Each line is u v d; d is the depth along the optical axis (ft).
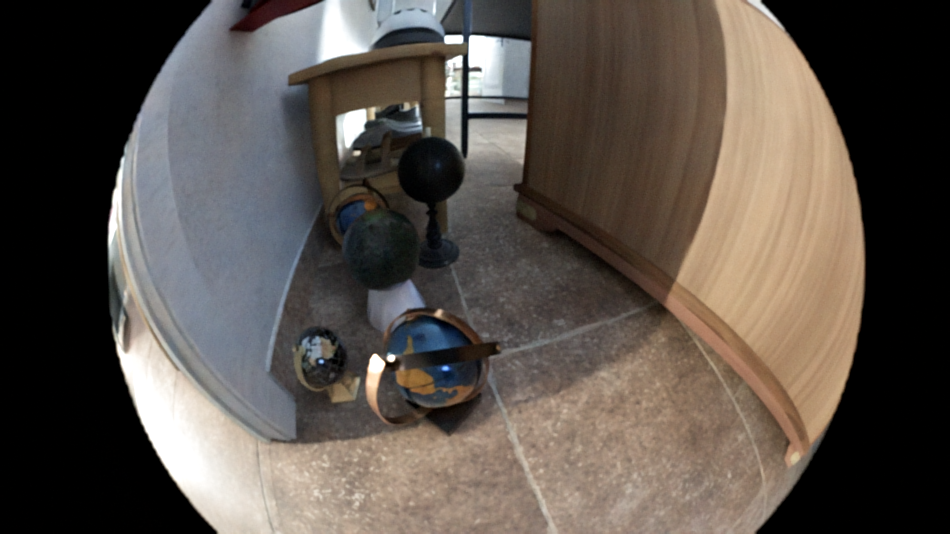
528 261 1.969
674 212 1.192
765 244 0.712
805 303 0.453
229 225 0.719
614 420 1.030
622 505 0.656
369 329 1.436
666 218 1.250
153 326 0.194
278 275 1.206
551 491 0.782
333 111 1.398
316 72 1.067
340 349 0.945
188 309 0.369
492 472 0.868
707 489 0.524
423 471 0.851
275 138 1.123
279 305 1.153
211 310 0.511
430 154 1.421
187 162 0.343
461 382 0.759
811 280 0.406
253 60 0.568
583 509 0.685
